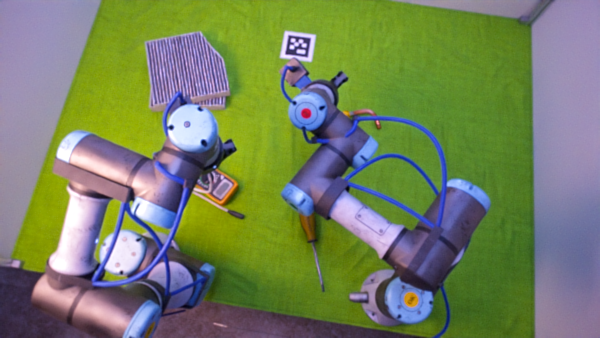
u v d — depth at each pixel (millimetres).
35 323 1748
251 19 1191
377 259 996
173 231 514
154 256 804
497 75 1145
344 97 1121
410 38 1177
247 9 1201
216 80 1071
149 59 1092
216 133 537
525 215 1030
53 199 1032
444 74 1144
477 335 947
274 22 1189
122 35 1173
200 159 540
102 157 525
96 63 1146
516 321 956
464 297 971
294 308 962
